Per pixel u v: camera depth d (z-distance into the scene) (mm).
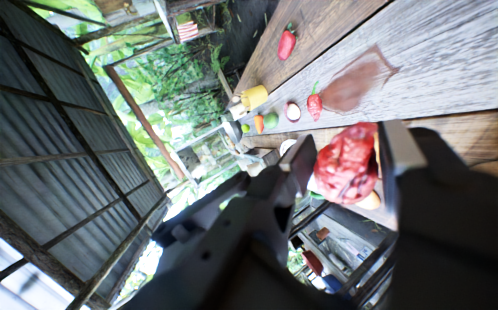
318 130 292
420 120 140
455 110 115
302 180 61
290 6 199
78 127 1151
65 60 1322
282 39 214
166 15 1260
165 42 1704
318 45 196
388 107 161
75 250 764
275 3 947
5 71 782
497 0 77
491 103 97
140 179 1720
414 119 146
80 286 650
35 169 748
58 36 1337
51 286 599
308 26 193
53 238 672
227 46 1969
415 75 127
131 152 1806
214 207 57
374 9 127
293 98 309
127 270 979
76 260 738
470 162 122
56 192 803
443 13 96
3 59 797
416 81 128
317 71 221
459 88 107
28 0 967
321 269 1319
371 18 133
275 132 483
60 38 1372
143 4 1389
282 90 328
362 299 820
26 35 1002
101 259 875
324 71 210
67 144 1001
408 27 115
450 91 113
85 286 645
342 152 50
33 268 577
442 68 110
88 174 1070
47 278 604
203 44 2328
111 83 7146
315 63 216
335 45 177
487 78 94
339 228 1386
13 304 481
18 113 770
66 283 613
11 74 803
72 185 902
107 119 1601
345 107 210
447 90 114
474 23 87
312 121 294
